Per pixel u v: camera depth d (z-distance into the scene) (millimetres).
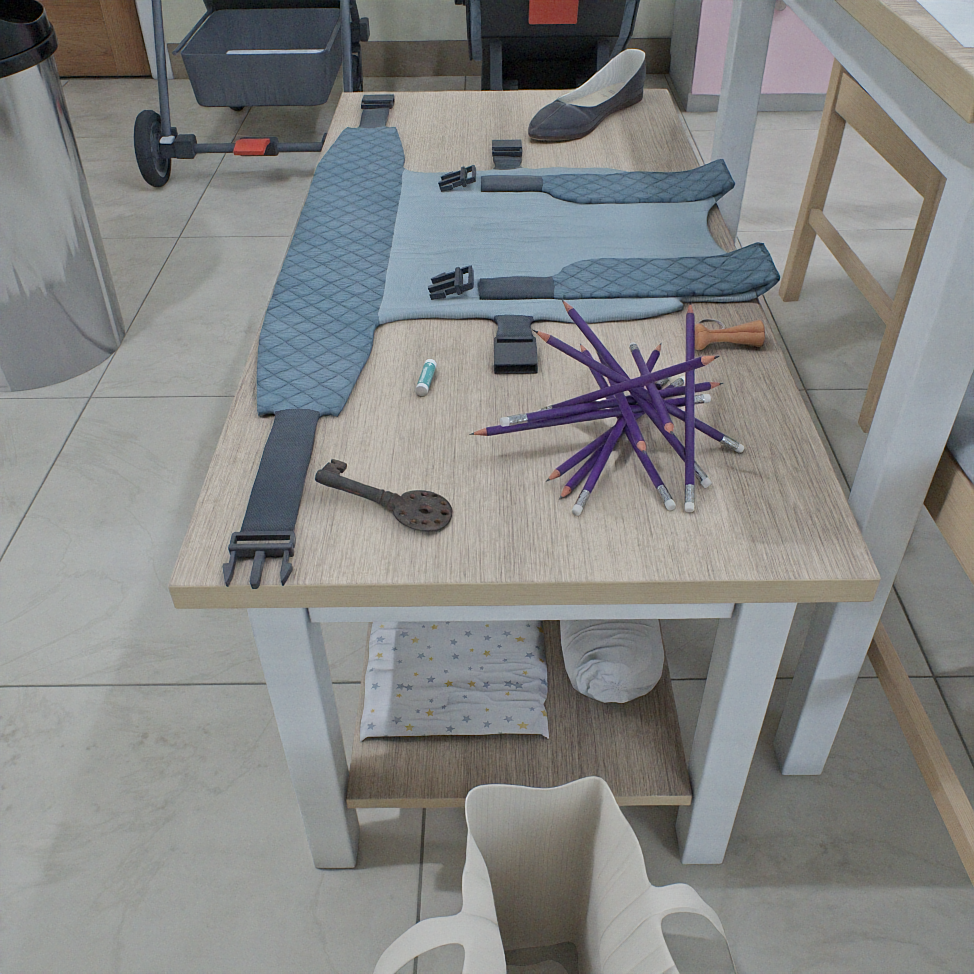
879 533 794
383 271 957
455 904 926
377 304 907
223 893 936
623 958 668
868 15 679
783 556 652
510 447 747
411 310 899
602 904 718
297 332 870
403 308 903
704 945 894
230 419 779
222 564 651
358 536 671
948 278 641
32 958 890
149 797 1018
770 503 694
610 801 714
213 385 1614
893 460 743
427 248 997
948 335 670
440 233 1025
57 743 1071
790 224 2070
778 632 723
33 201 1443
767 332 875
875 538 798
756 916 914
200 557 656
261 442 755
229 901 930
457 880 944
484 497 702
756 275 910
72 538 1328
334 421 775
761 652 738
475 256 983
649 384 716
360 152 1201
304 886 941
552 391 805
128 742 1071
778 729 1035
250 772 1040
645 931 651
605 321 893
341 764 871
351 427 769
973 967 876
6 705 1111
